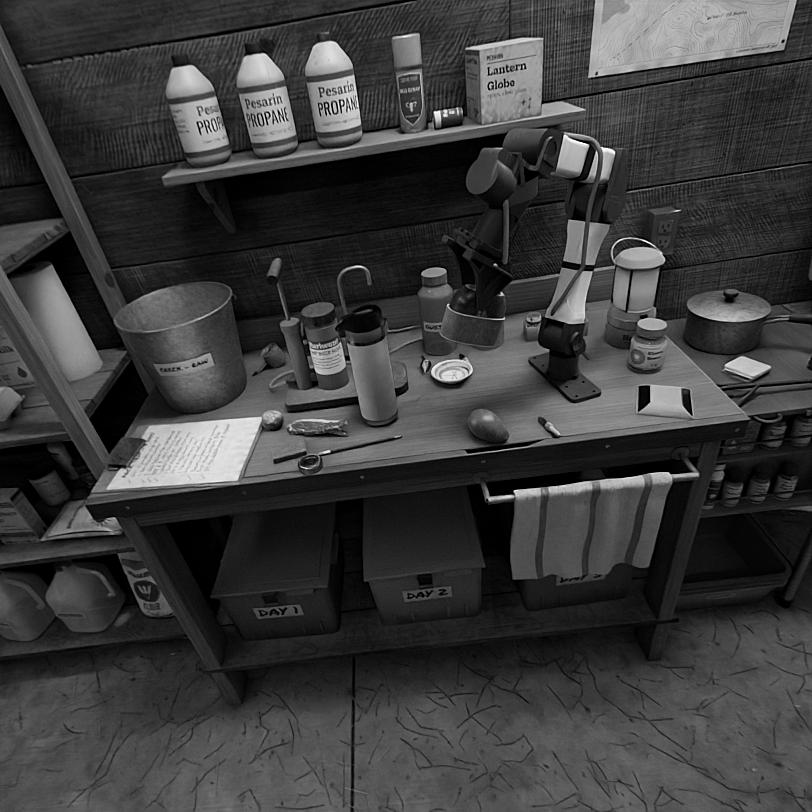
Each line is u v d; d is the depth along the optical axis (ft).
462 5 3.703
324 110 3.595
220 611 5.432
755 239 4.730
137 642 5.480
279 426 3.936
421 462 3.468
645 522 3.611
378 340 3.441
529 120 3.620
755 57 3.951
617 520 3.588
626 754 4.538
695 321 4.332
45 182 4.271
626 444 3.447
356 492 3.732
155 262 4.666
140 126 4.040
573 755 4.581
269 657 4.952
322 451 3.682
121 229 4.464
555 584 4.733
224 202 4.224
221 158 3.814
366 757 4.777
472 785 4.501
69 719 5.433
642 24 3.803
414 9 3.703
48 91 3.893
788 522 6.184
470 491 6.344
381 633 4.993
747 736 4.532
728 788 4.260
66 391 3.804
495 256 2.911
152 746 5.107
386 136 3.854
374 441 3.657
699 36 3.858
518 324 4.773
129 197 4.324
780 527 6.143
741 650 5.102
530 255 4.725
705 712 4.717
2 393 4.096
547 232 4.615
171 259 4.624
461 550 4.658
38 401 4.399
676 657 5.125
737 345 4.237
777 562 5.243
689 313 4.399
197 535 6.525
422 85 3.672
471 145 4.200
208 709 5.317
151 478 3.676
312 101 3.618
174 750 5.049
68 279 4.689
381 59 3.858
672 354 4.062
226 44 3.773
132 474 3.741
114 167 4.193
